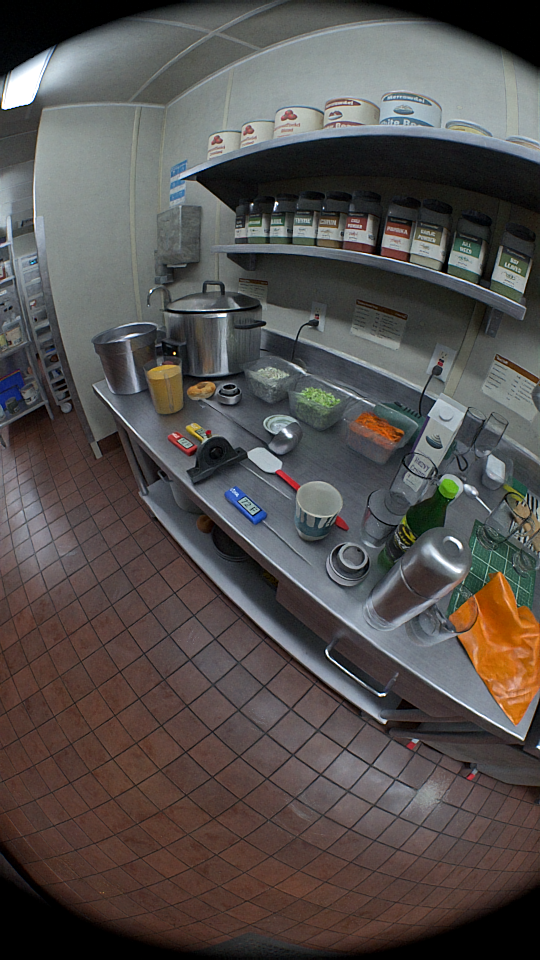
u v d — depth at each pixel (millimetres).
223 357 881
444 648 362
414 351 781
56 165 455
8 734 492
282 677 1026
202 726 829
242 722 863
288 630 970
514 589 430
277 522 537
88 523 1490
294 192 669
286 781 670
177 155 765
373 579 460
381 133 227
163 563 1379
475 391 700
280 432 614
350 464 675
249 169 537
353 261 600
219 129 560
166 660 1024
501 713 255
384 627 376
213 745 772
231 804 569
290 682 1011
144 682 929
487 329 559
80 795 422
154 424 739
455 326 641
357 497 599
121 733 729
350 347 940
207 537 1244
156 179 926
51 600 1102
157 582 1297
